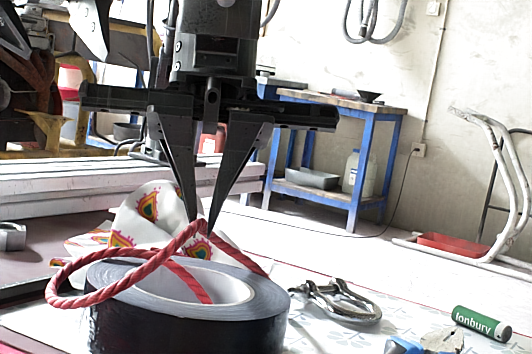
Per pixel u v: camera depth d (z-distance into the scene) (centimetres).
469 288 410.5
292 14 573.9
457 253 473.5
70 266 51.6
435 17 523.5
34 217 77.8
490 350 60.5
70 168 84.8
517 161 484.5
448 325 65.0
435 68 523.6
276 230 471.7
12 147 336.3
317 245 450.2
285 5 576.3
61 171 82.9
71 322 51.8
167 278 54.4
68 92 648.0
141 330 45.0
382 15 541.1
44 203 78.4
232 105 52.9
